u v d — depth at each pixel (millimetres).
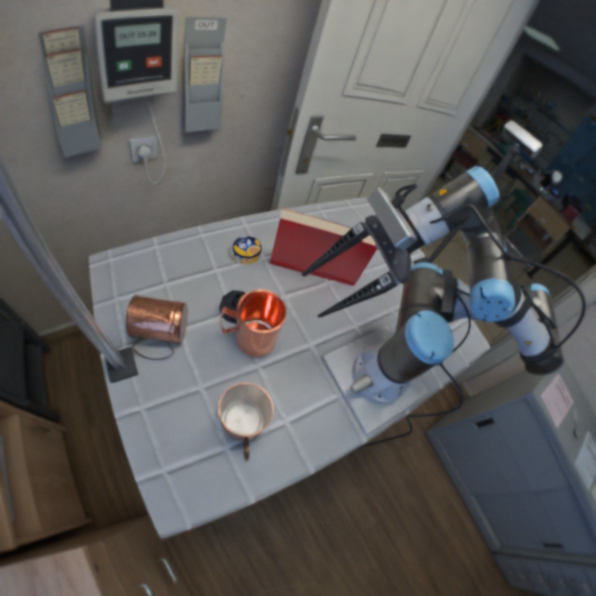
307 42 703
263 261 715
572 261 3237
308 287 703
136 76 502
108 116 623
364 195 1216
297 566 936
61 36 375
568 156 3208
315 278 723
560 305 938
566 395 843
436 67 741
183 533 921
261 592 838
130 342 527
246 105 823
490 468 1046
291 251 668
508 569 938
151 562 637
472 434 1126
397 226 356
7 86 389
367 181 1131
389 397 543
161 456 429
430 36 624
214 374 538
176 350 544
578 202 1997
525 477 873
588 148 2867
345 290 724
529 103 5095
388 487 1217
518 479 906
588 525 612
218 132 864
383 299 737
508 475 955
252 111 853
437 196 379
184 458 439
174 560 841
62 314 1124
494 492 1032
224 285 653
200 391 513
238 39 617
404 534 1085
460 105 954
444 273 528
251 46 652
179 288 621
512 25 649
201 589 794
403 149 1065
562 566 667
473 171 353
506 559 953
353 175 1060
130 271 613
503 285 315
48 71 419
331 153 914
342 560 980
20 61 367
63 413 1041
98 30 369
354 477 1222
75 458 954
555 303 967
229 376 543
